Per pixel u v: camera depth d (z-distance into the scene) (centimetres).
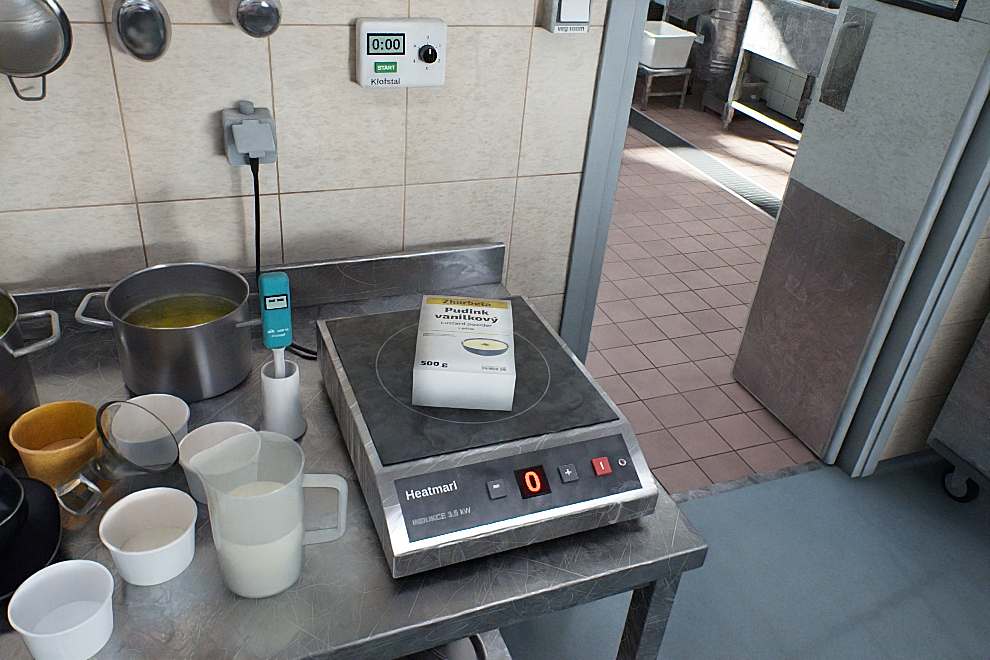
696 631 193.0
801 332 250.4
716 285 345.7
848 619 200.1
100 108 115.3
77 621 82.5
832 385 241.3
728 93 544.6
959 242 204.4
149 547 91.1
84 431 104.0
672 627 193.4
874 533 226.2
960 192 199.7
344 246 141.0
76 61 111.2
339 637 83.9
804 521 227.8
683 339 305.8
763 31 485.9
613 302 325.7
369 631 84.8
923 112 201.6
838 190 229.7
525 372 110.4
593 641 188.1
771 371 265.6
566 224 156.4
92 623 77.8
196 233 130.0
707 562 211.7
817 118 233.5
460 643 147.8
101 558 90.2
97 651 80.4
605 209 157.5
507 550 95.8
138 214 125.1
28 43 108.2
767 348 265.9
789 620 198.2
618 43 138.9
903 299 219.1
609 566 95.0
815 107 233.7
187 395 113.1
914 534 227.3
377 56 122.3
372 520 98.1
